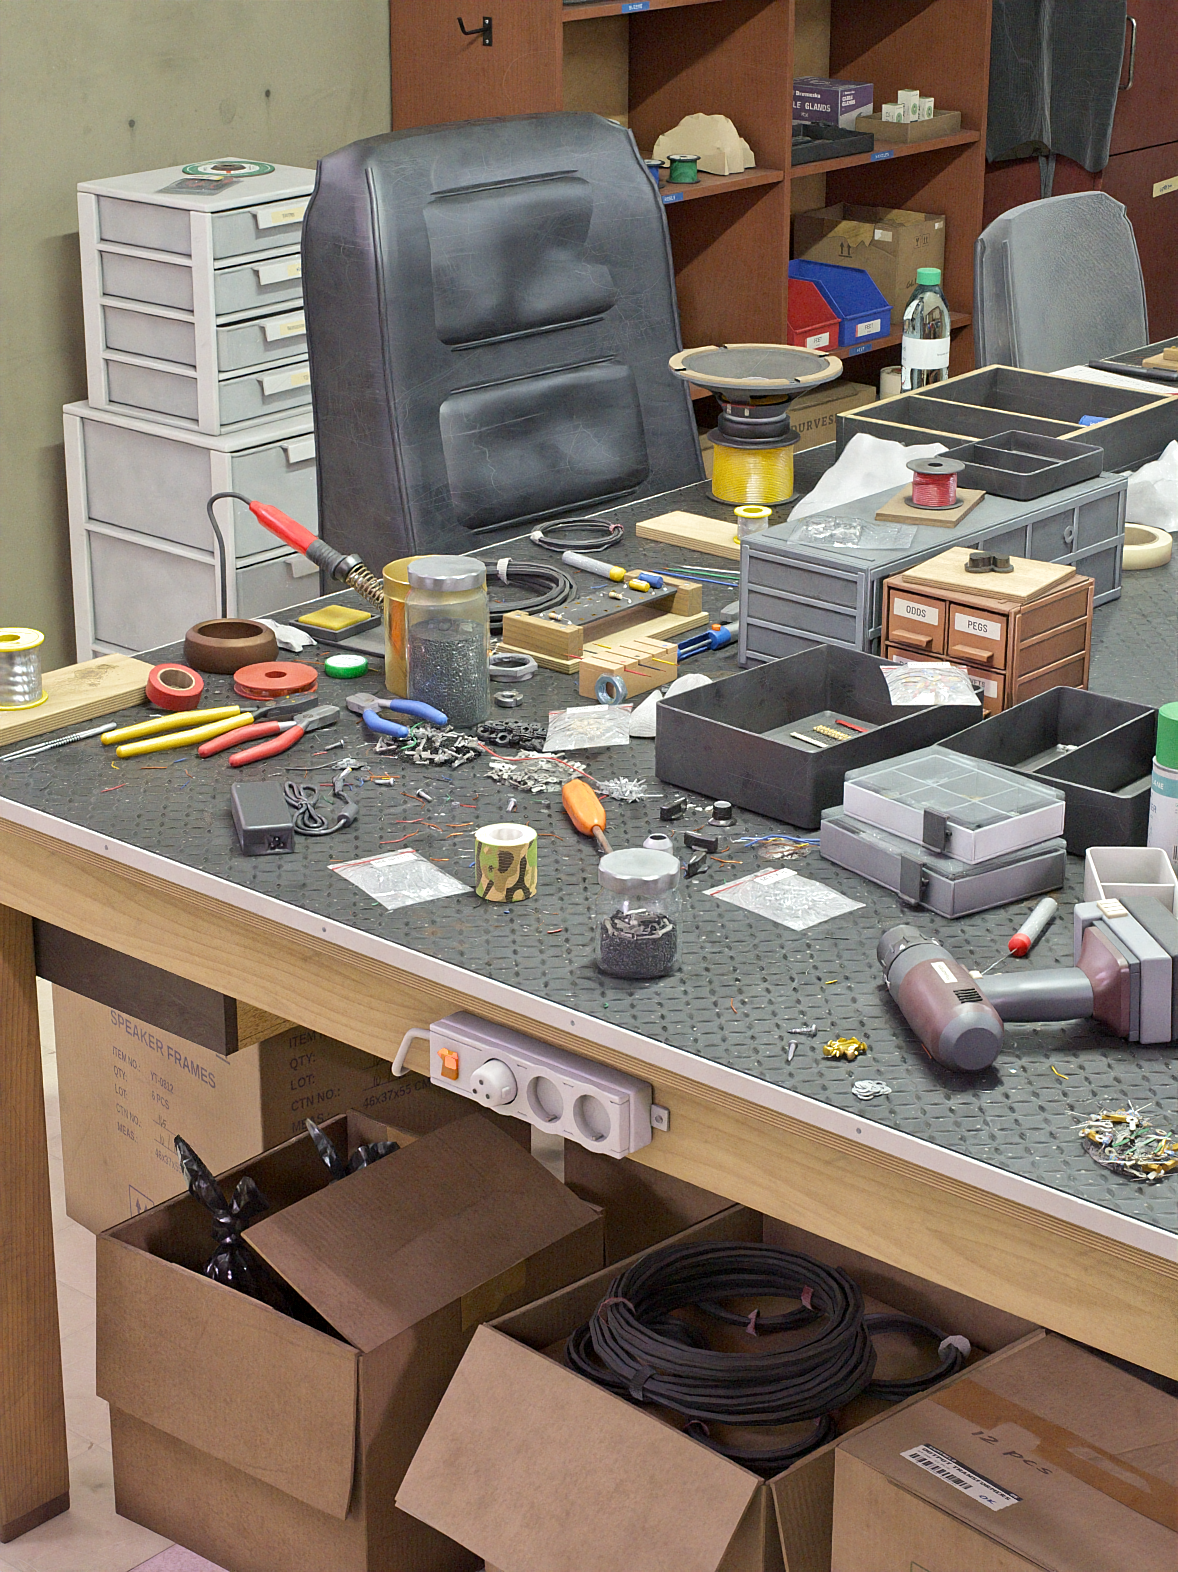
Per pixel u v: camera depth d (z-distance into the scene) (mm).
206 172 5037
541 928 2509
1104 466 3808
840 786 2719
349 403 3846
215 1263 3130
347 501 3889
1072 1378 2626
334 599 3343
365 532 3877
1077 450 3323
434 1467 2841
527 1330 2921
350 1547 2990
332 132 5591
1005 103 6498
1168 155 6629
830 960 2451
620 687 2999
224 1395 3029
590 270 4036
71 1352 3523
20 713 2940
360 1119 3355
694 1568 2639
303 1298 3260
